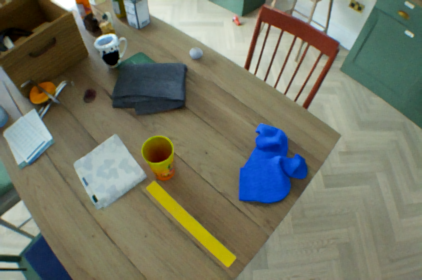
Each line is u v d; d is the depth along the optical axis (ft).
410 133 5.877
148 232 2.032
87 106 2.669
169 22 7.587
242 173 2.331
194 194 2.230
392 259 4.213
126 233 2.013
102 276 1.815
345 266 4.161
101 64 3.026
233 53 6.909
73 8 3.775
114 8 3.439
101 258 1.888
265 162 2.415
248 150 2.490
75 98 2.723
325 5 7.074
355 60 6.226
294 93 6.256
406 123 6.047
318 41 3.061
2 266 3.708
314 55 7.146
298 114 2.763
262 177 2.317
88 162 2.292
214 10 8.086
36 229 4.162
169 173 2.188
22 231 3.647
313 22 7.753
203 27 7.506
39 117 2.552
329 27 7.462
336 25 7.246
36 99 2.491
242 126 2.633
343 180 5.074
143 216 2.099
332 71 6.834
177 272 1.883
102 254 1.905
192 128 2.587
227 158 2.432
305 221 4.594
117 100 2.694
